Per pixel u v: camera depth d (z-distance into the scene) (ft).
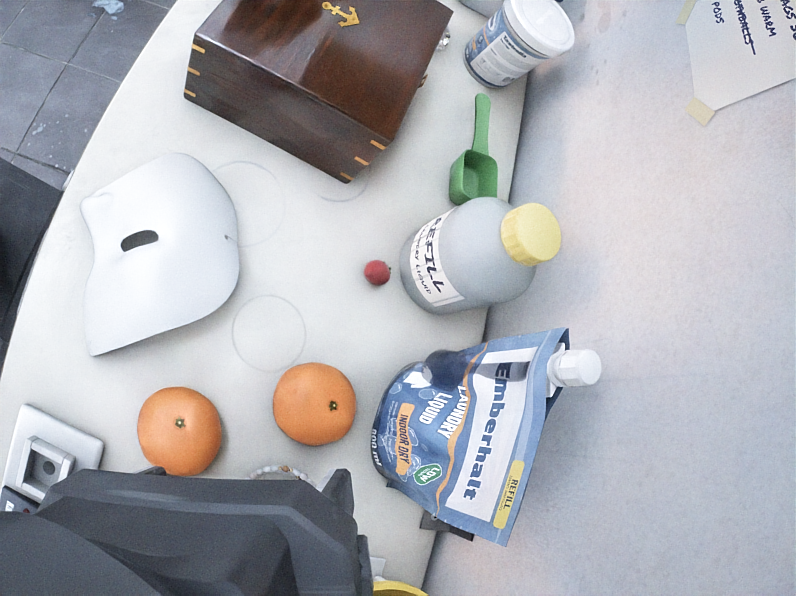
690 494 0.855
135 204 1.167
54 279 1.135
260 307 1.398
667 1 1.374
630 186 1.354
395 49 1.338
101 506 0.410
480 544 1.380
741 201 0.971
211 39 1.097
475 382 1.275
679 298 1.077
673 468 0.923
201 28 1.088
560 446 1.267
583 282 1.420
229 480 0.494
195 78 1.261
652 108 1.346
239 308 1.370
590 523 1.064
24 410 0.997
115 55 3.789
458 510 1.118
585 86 1.714
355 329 1.515
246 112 1.359
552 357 1.039
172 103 1.360
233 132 1.438
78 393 1.122
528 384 1.096
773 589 0.578
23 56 3.331
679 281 1.093
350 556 0.426
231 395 1.318
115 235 1.172
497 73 1.816
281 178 1.486
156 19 4.011
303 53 1.206
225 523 0.400
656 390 1.051
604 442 1.136
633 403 1.100
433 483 1.227
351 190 1.584
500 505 1.006
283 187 1.485
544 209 1.253
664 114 1.291
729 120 1.051
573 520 1.116
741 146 1.000
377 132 1.269
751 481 0.736
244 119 1.397
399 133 1.701
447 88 1.834
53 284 1.132
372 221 1.599
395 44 1.341
